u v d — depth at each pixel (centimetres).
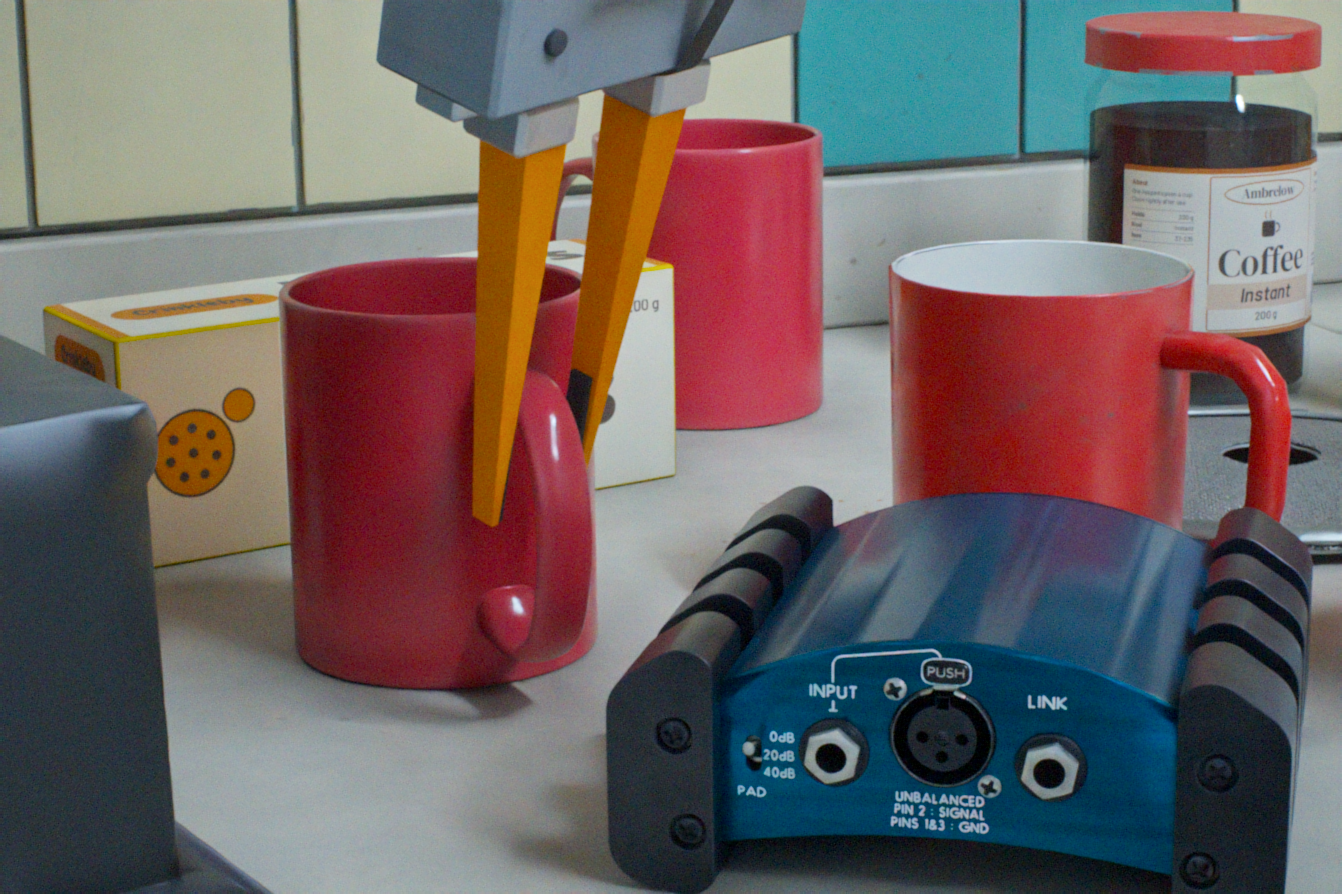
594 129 110.1
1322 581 80.7
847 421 99.9
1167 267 77.8
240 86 104.9
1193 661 57.9
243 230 105.4
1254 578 63.2
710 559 83.9
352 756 68.3
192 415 83.3
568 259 92.3
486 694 72.6
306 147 106.3
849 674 58.6
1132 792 57.7
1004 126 116.1
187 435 83.3
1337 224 121.8
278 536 85.6
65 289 103.6
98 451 53.0
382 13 61.4
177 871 55.8
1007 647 57.8
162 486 83.2
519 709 71.4
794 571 66.5
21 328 103.3
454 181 108.6
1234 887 56.9
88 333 83.2
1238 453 94.8
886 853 62.0
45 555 52.9
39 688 53.3
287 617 79.0
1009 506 67.8
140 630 54.3
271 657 75.7
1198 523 83.1
